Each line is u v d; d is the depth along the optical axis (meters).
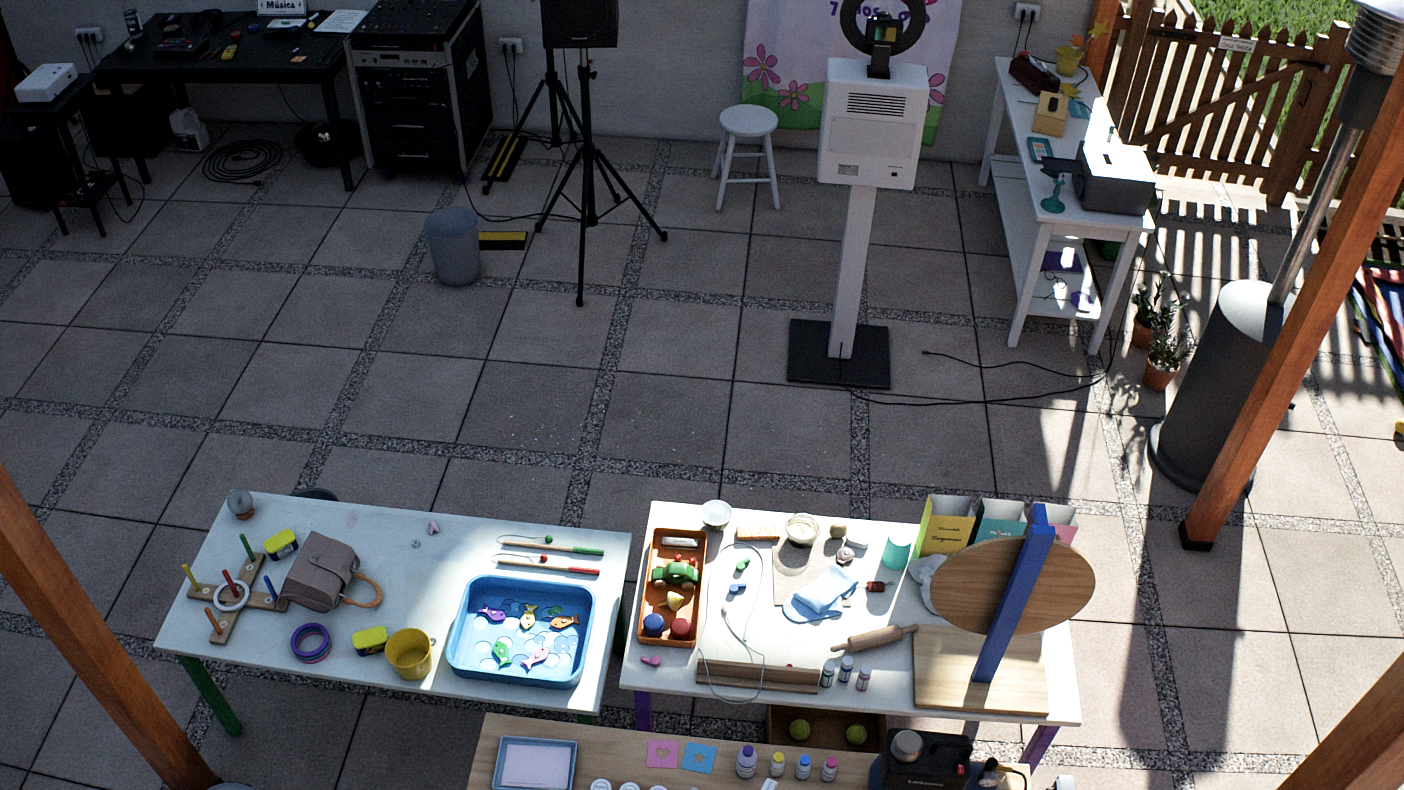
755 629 2.662
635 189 5.444
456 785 3.087
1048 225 4.107
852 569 2.802
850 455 4.105
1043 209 4.077
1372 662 3.387
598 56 5.509
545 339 4.577
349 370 4.420
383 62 4.930
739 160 5.668
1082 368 4.495
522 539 3.060
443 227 4.838
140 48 5.121
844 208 5.348
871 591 2.744
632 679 2.551
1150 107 5.277
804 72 5.358
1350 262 2.803
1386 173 2.585
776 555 2.829
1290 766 3.113
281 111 5.938
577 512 3.881
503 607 2.880
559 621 2.842
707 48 5.410
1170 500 3.947
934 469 4.057
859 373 4.414
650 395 4.333
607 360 4.486
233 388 4.336
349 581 2.934
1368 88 2.870
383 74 4.978
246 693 3.286
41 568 2.133
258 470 3.997
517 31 5.449
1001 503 2.723
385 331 4.608
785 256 5.038
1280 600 3.594
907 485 3.995
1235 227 5.348
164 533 3.756
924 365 4.491
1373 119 2.941
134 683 2.534
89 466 3.989
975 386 4.401
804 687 2.523
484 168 5.587
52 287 4.842
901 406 4.307
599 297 4.792
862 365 4.451
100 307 4.726
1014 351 4.568
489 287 4.838
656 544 2.852
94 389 4.314
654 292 4.825
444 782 3.093
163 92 5.727
